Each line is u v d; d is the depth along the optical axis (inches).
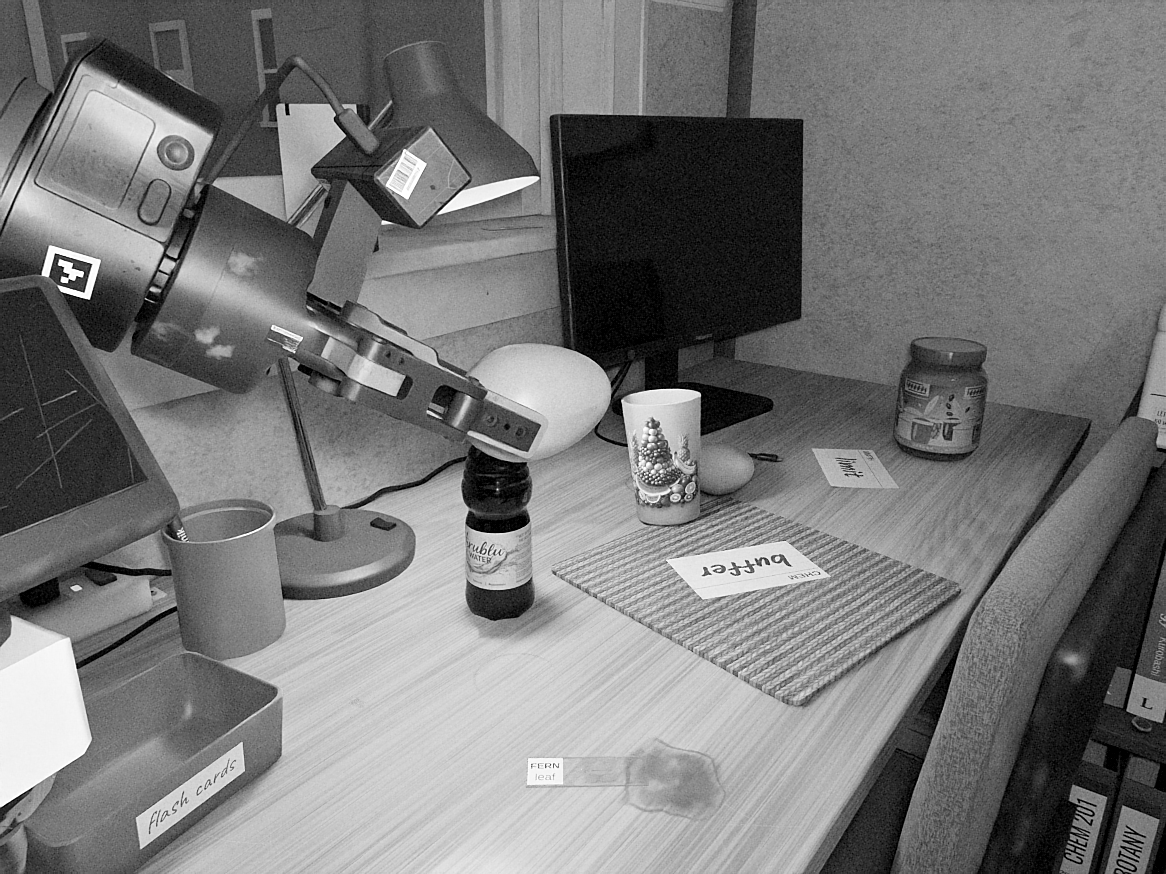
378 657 26.41
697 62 54.05
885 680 25.37
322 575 29.69
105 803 20.49
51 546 8.21
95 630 27.41
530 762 21.90
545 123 49.07
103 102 11.78
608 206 41.36
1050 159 47.64
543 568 31.81
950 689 19.15
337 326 13.70
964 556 32.80
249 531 28.05
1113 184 46.21
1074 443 44.78
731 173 47.37
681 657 26.45
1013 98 47.94
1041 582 18.39
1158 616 40.68
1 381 8.41
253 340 13.27
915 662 26.23
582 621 28.38
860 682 25.27
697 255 46.46
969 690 18.08
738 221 48.46
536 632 27.75
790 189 51.42
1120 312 47.55
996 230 50.17
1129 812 41.98
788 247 52.21
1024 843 18.97
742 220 48.69
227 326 13.04
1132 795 41.70
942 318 53.23
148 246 12.18
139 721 22.27
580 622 28.32
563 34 47.40
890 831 33.99
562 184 39.28
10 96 11.45
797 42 54.12
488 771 21.72
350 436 37.92
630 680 25.33
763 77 55.98
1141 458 26.75
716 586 30.14
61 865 17.13
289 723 23.46
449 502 37.43
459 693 24.73
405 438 40.57
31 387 8.61
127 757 21.90
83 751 8.99
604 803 20.70
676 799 20.80
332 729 23.23
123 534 8.83
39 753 8.55
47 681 8.51
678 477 34.13
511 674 25.60
